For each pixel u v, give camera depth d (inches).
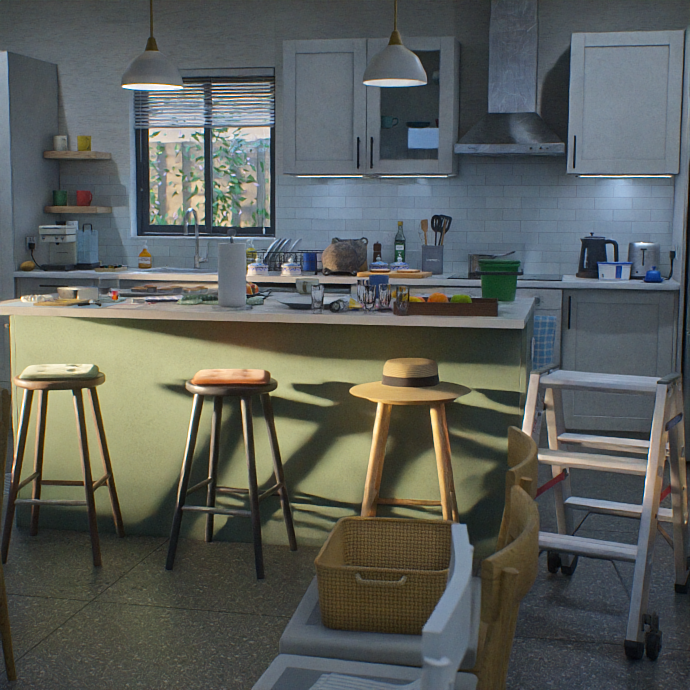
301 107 241.77
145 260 262.28
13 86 245.55
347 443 164.18
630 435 227.80
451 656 44.35
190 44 258.35
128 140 264.09
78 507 174.33
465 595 47.11
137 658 125.77
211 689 117.80
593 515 185.43
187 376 168.13
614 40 226.68
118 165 265.31
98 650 127.97
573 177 243.67
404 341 160.70
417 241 252.28
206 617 138.43
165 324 167.91
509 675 121.75
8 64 243.25
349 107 239.62
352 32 250.37
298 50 240.18
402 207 252.11
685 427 217.98
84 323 170.60
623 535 174.17
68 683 119.09
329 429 164.50
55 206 260.05
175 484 170.53
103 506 173.43
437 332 159.56
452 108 234.87
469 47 245.48
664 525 179.80
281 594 146.80
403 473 162.95
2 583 117.51
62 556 162.19
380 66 161.28
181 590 148.11
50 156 259.26
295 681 77.22
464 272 250.90
